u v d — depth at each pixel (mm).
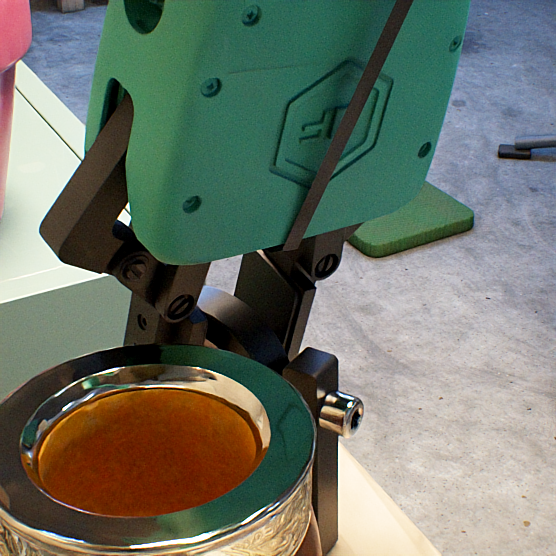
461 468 1879
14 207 679
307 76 333
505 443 1927
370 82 339
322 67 334
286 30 320
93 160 351
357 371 2103
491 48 3375
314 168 359
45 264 624
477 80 3184
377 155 371
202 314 396
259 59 321
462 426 1967
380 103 357
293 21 319
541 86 3138
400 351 2150
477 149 2834
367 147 365
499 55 3329
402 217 2501
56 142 750
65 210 354
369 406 2019
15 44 599
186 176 333
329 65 335
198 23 310
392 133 369
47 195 690
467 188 2669
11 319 601
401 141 374
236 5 309
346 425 402
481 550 1728
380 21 336
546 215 2555
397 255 2433
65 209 354
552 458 1893
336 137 348
